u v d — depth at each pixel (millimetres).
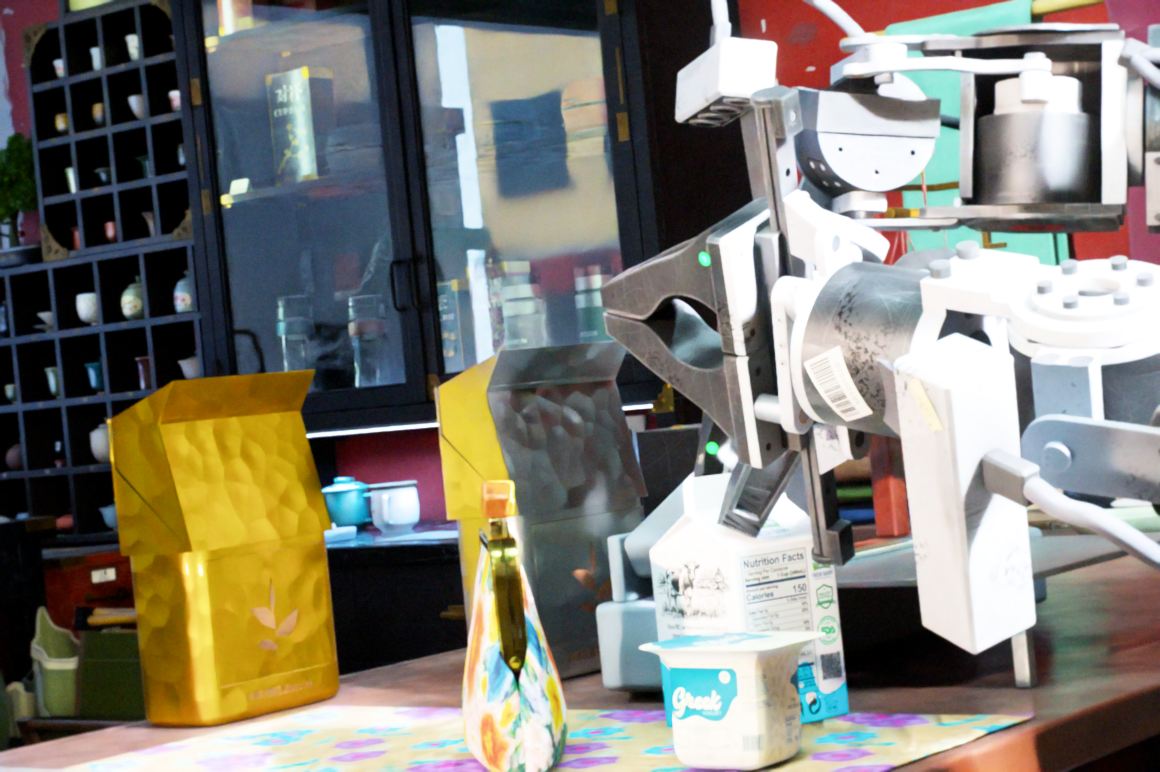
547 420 1351
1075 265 741
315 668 1338
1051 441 711
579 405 1374
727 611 1063
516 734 990
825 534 845
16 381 5173
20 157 5124
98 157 5052
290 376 1345
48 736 4138
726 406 838
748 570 1062
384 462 4668
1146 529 1819
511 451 1322
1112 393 716
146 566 1292
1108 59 1067
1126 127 1063
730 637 996
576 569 1342
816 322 782
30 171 5145
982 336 782
